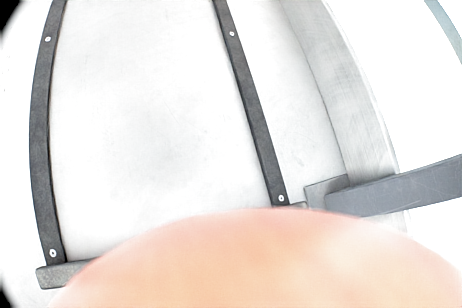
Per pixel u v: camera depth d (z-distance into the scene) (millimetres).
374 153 339
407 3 251
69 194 192
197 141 276
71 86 213
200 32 318
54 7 203
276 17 416
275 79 363
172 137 262
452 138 247
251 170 301
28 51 185
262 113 322
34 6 191
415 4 241
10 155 162
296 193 326
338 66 365
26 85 182
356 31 341
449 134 250
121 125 236
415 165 302
